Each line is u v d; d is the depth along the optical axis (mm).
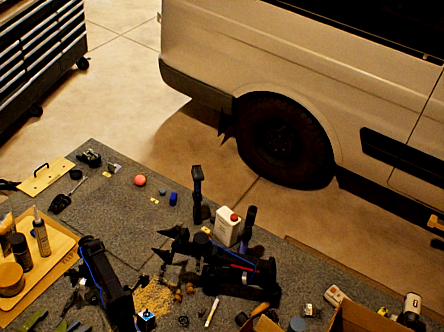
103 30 5247
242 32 3073
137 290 2000
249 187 3675
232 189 3638
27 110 4064
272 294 2012
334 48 2798
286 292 2076
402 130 2845
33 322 1818
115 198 2361
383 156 3002
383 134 2923
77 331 1809
